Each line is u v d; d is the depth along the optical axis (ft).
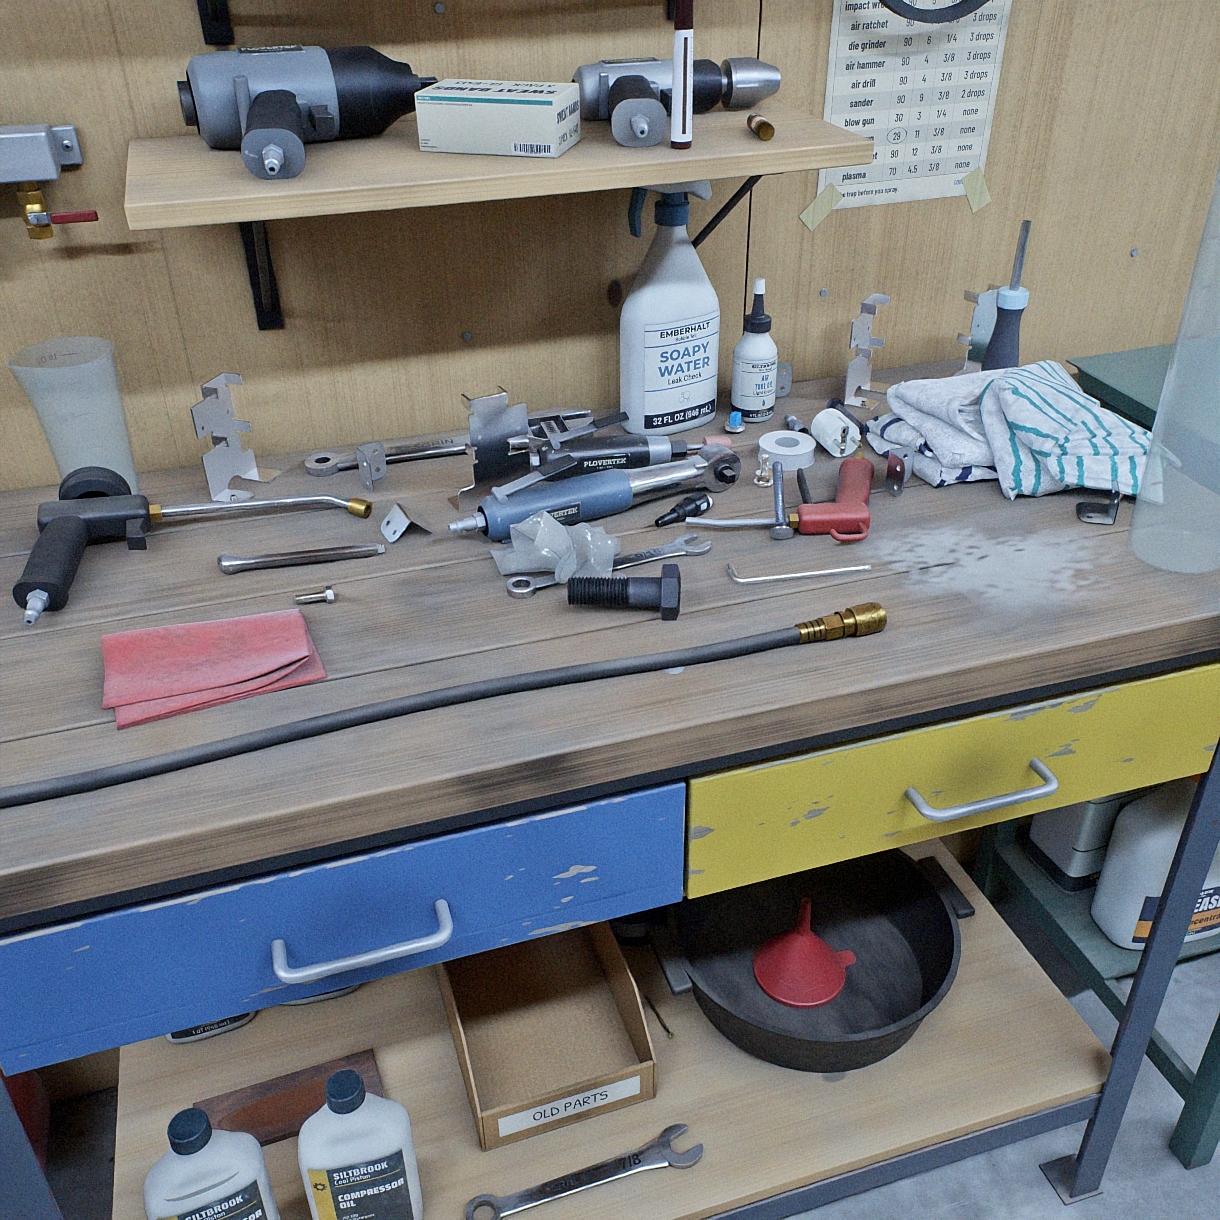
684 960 4.616
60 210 3.472
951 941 4.715
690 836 3.109
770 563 3.378
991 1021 4.741
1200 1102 4.815
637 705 2.829
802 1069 4.531
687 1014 4.781
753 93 3.618
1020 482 3.626
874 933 5.108
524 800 2.877
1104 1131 4.657
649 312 3.857
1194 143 4.521
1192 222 4.703
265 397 3.931
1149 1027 4.347
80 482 3.456
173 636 2.994
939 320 4.578
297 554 3.381
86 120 3.377
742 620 3.132
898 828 3.348
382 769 2.647
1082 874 5.599
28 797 2.548
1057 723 3.321
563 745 2.708
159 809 2.549
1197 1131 4.867
